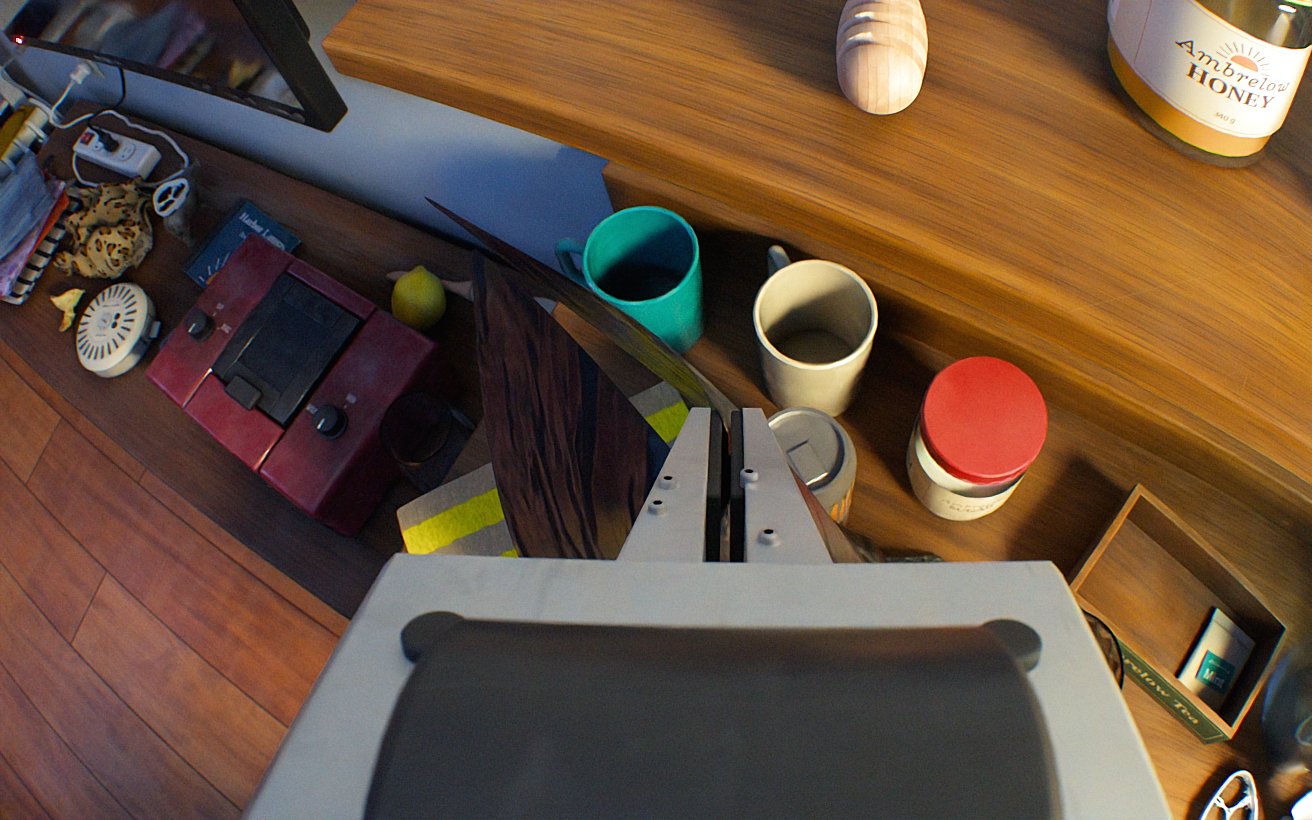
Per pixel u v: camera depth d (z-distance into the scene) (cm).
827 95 26.5
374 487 92.0
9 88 146.4
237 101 71.4
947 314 61.5
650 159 27.6
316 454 87.1
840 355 67.2
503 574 8.6
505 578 8.5
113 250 111.7
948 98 25.8
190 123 123.7
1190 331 22.0
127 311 107.0
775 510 12.6
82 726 157.2
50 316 115.3
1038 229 23.8
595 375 20.8
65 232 121.3
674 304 62.2
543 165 81.8
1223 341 21.8
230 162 118.5
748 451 14.4
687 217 69.2
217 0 54.8
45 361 112.3
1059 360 58.7
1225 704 52.8
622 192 71.0
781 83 26.9
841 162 25.5
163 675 158.7
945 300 61.6
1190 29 19.5
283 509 97.4
